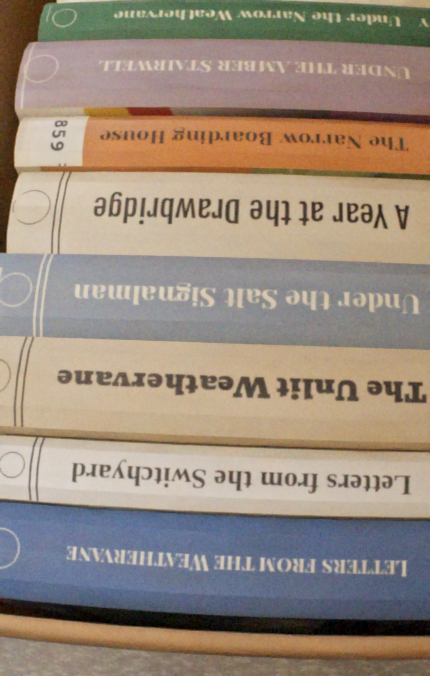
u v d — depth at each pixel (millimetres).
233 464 322
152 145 366
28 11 465
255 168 365
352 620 311
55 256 353
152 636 285
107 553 313
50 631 287
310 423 317
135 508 325
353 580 305
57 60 380
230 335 336
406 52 373
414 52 373
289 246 351
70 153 369
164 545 314
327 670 435
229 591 307
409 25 383
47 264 349
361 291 336
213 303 338
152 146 366
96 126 372
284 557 309
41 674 441
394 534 311
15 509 324
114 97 374
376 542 310
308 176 364
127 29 391
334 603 304
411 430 315
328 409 318
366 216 351
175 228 355
